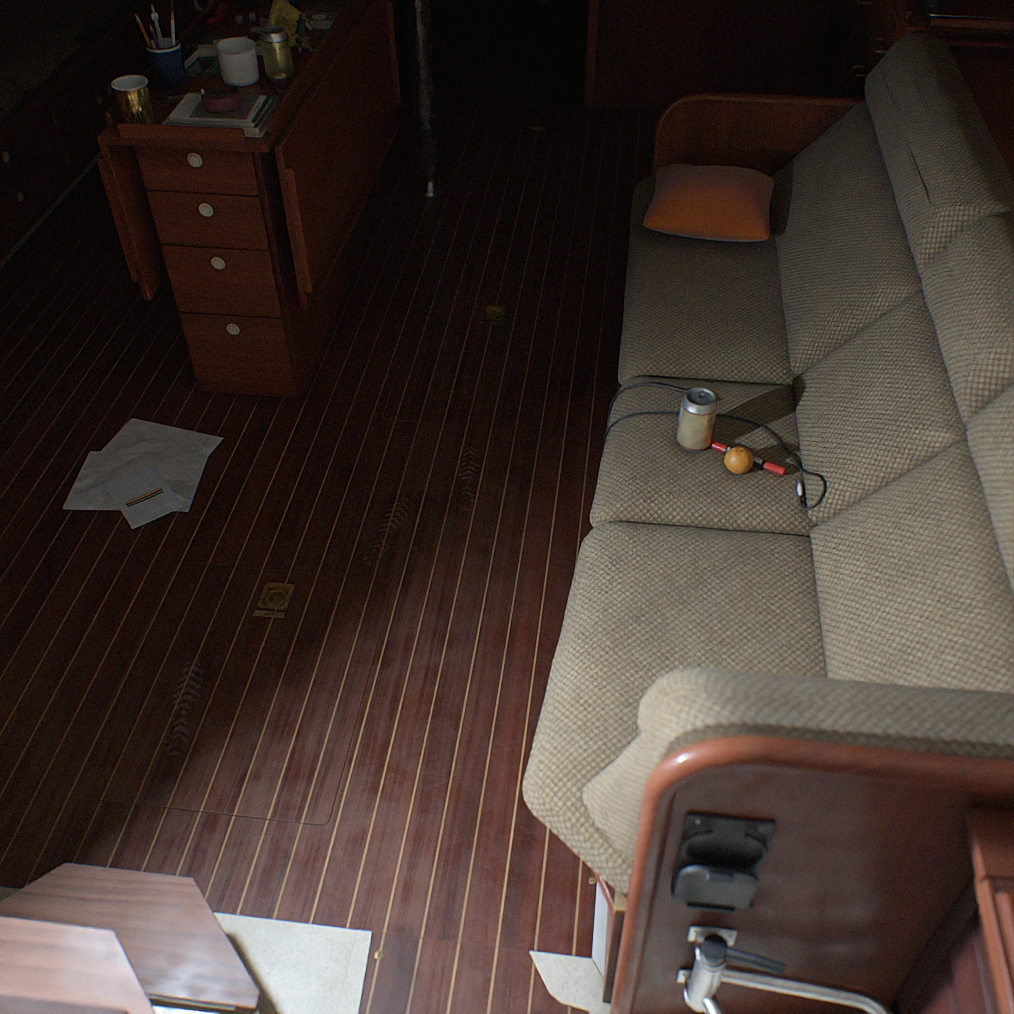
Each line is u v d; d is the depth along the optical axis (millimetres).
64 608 2262
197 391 2814
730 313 2324
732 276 2435
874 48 2733
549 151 3845
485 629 2211
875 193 2292
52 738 2022
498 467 2583
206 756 1991
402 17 4865
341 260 3232
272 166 2404
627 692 1584
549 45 4600
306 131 2425
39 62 3470
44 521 2457
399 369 2880
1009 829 1090
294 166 2359
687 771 1117
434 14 4891
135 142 2264
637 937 1404
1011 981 978
